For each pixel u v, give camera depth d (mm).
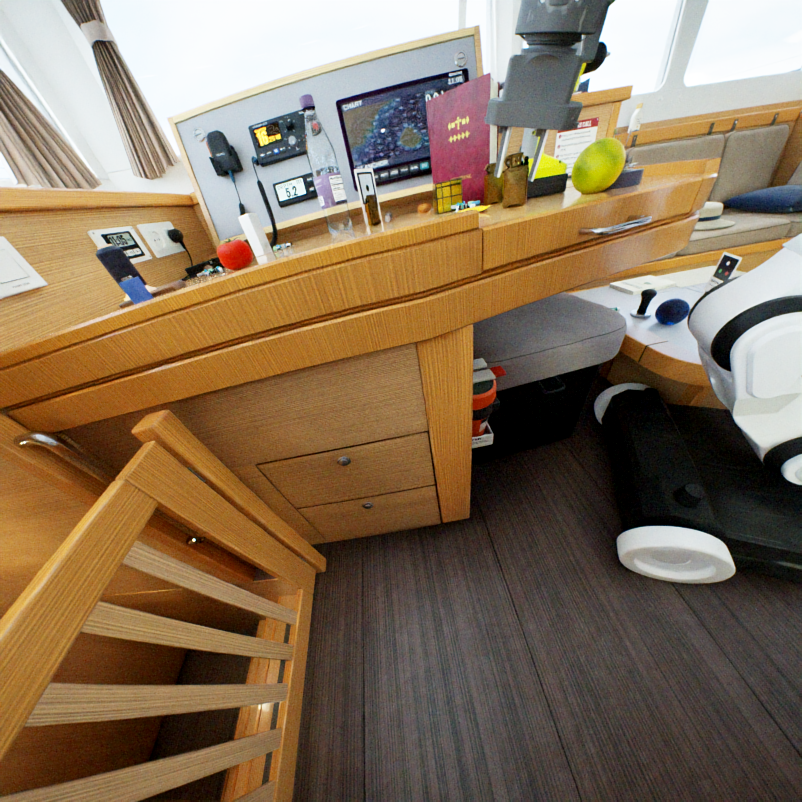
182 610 989
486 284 311
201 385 336
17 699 165
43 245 406
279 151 674
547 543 692
